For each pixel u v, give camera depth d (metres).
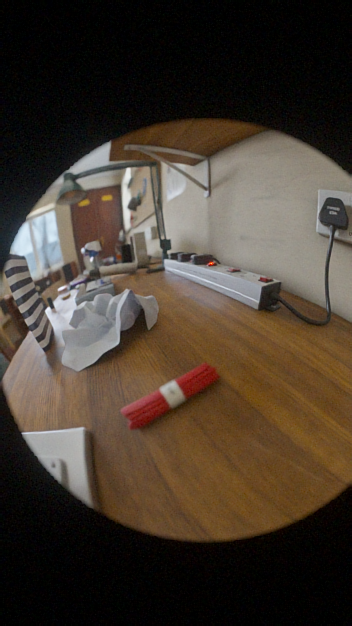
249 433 0.082
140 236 0.565
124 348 0.155
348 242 0.144
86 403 0.092
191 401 0.105
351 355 0.129
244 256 0.374
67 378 0.110
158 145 0.170
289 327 0.185
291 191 0.180
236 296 0.253
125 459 0.062
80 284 0.453
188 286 0.325
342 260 0.174
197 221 0.463
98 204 1.332
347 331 0.172
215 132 0.134
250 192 0.253
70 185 0.217
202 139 0.164
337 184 0.100
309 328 0.182
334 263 0.190
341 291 0.199
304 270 0.253
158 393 0.093
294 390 0.106
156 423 0.088
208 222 0.422
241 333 0.176
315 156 0.090
